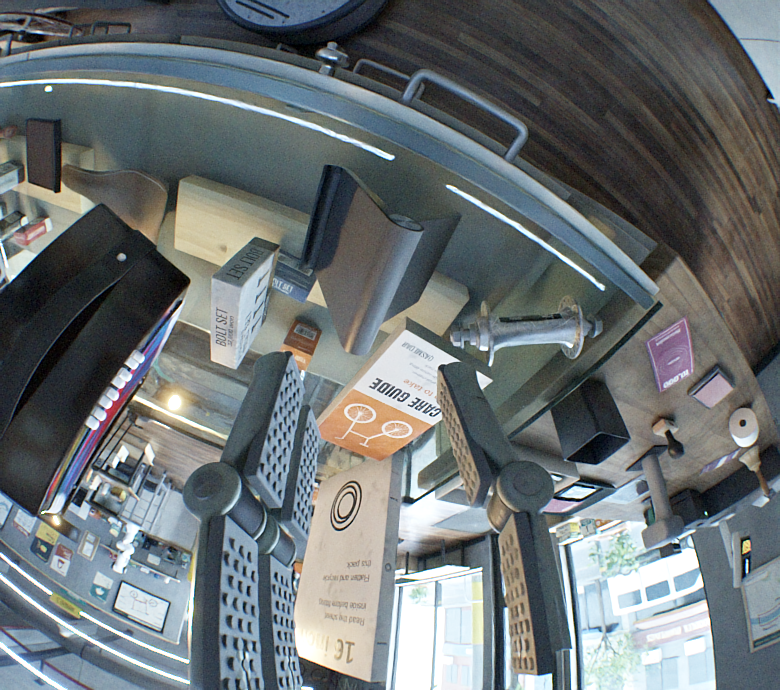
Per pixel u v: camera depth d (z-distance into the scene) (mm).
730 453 522
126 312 181
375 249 152
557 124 838
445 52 724
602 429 305
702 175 792
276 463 76
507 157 222
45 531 2546
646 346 328
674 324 300
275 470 73
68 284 140
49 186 175
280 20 508
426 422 348
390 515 355
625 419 434
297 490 88
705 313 281
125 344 176
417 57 746
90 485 2323
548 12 553
